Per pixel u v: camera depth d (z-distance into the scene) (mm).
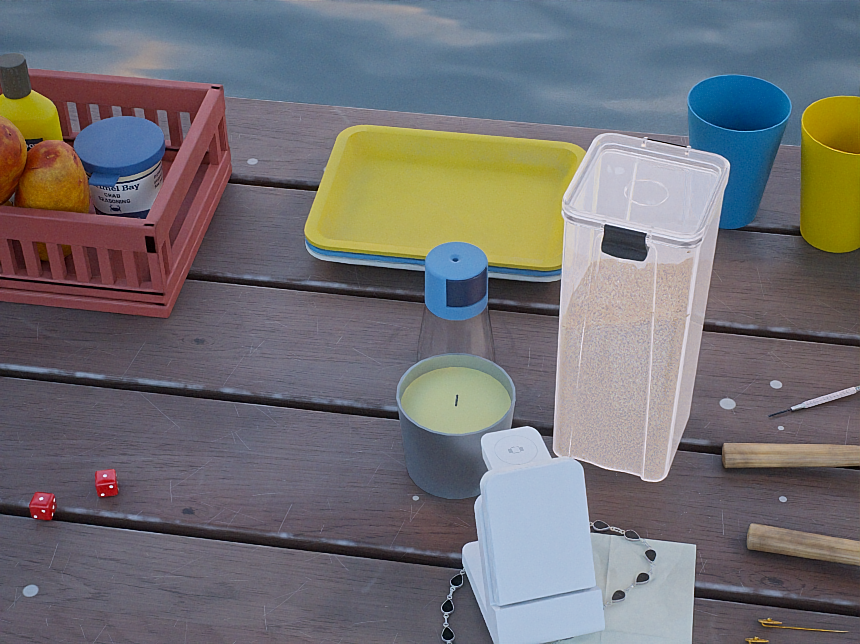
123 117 1417
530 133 1581
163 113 1609
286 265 1425
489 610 1098
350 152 1507
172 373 1318
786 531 1164
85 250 1341
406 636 1114
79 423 1274
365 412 1295
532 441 1120
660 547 1174
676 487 1221
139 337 1352
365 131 1519
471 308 1233
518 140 1506
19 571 1159
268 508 1205
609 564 1162
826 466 1223
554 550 1087
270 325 1363
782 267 1421
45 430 1268
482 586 1126
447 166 1510
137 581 1152
